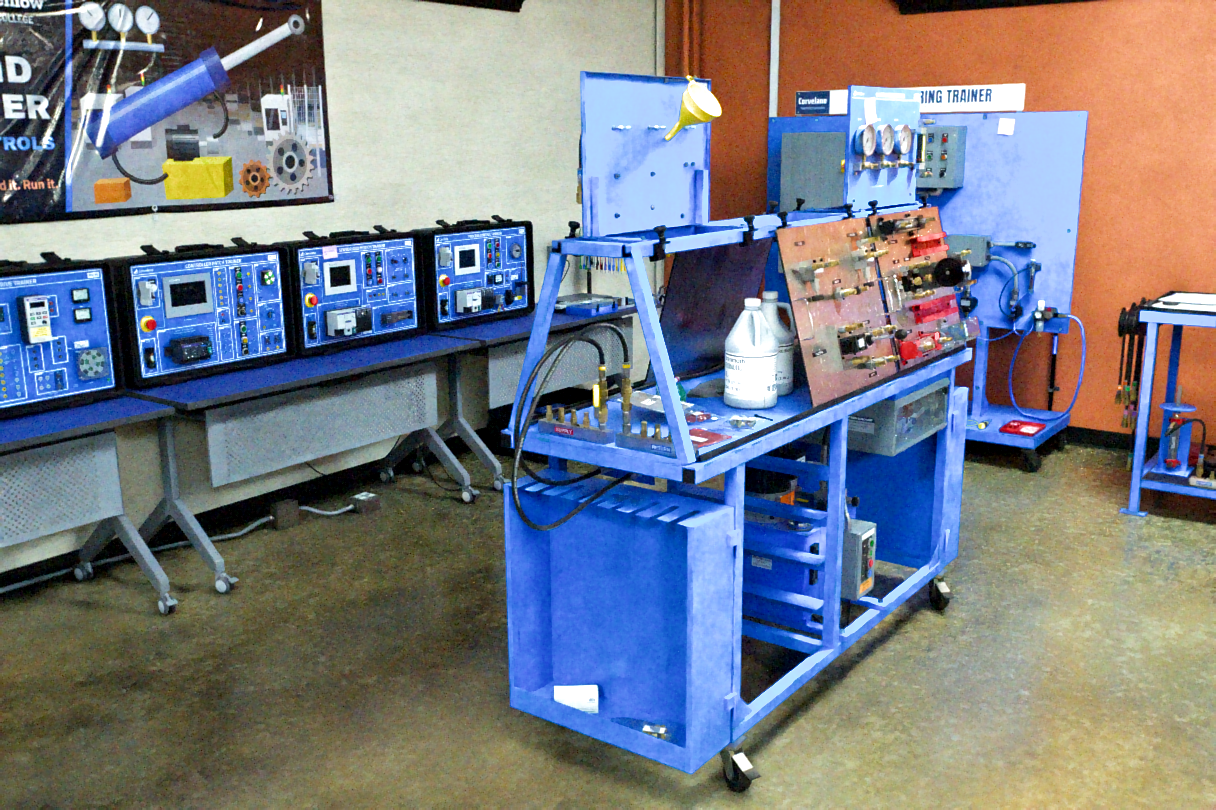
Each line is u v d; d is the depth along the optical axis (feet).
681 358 11.710
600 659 10.397
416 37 18.187
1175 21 18.327
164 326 14.212
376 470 18.712
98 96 14.142
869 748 10.442
